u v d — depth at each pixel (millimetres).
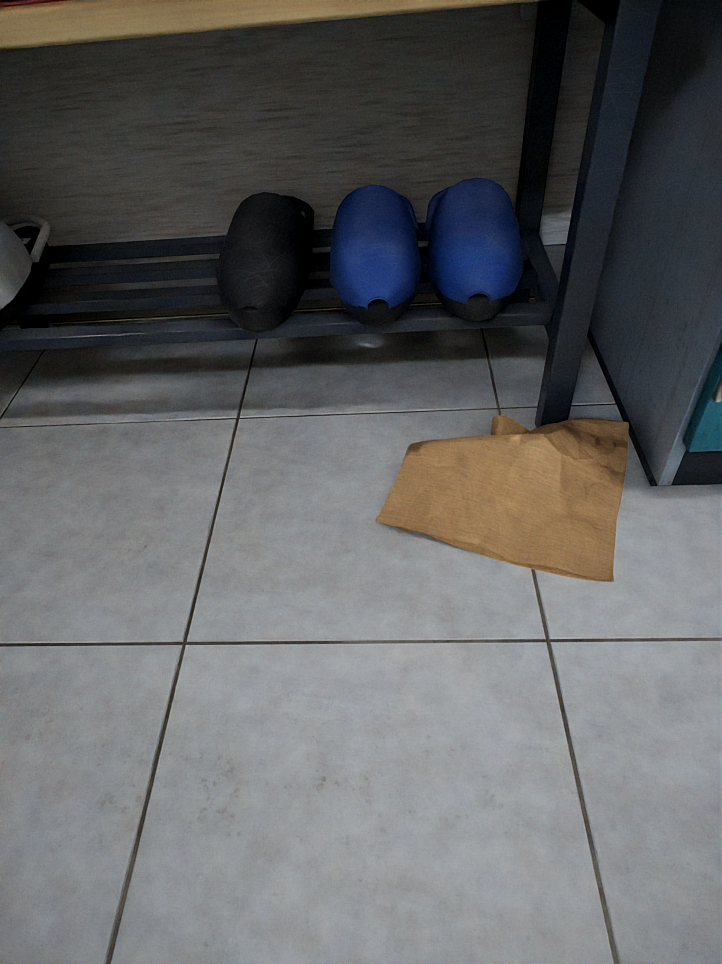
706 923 419
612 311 782
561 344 663
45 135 838
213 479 753
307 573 645
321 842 471
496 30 737
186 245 865
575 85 774
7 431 850
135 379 912
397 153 837
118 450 804
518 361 868
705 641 558
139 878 464
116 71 782
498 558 638
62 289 999
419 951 420
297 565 653
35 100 808
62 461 798
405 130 817
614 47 477
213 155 848
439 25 736
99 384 910
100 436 827
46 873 471
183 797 501
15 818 500
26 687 580
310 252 740
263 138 830
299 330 701
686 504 669
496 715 527
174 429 825
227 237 709
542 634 576
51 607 641
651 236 659
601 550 630
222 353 941
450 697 541
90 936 441
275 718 541
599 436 700
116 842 482
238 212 723
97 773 520
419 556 649
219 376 900
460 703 537
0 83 796
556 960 411
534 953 415
